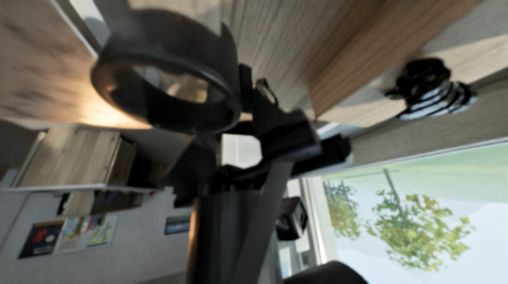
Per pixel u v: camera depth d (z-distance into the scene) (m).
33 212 2.813
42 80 0.145
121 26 0.071
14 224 2.679
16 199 2.765
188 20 0.080
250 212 0.077
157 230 3.388
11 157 2.435
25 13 0.095
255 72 0.201
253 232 0.062
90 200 2.011
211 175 0.094
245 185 0.103
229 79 0.090
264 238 0.062
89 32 0.117
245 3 0.127
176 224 3.551
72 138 1.659
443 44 0.108
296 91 0.247
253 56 0.177
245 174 0.083
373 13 0.142
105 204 2.587
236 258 0.064
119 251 3.041
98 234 3.011
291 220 0.126
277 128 0.066
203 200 0.080
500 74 0.213
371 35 0.142
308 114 0.328
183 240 3.496
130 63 0.065
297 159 0.071
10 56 0.120
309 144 0.059
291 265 0.655
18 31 0.104
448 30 0.098
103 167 1.664
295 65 0.195
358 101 0.174
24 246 2.622
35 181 1.433
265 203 0.065
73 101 0.177
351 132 0.403
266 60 0.184
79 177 1.560
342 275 0.092
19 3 0.090
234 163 0.290
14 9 0.092
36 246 2.671
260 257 0.060
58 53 0.121
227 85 0.086
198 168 0.136
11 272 2.484
